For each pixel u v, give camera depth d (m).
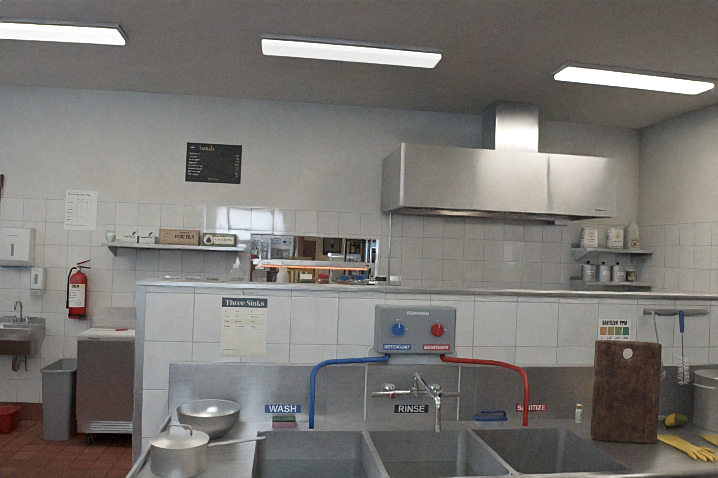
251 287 2.381
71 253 4.978
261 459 2.208
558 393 2.518
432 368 2.441
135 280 5.051
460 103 5.113
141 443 2.317
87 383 4.264
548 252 5.589
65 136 4.985
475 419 2.386
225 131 5.180
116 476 3.822
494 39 3.550
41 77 4.673
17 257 4.790
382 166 5.374
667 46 3.493
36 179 4.945
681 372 2.584
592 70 3.905
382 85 4.655
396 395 2.335
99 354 4.280
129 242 4.779
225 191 5.172
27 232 4.805
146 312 2.330
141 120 5.079
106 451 4.280
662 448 2.133
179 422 2.084
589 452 2.184
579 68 3.893
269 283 2.467
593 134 5.676
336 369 2.384
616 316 2.616
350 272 16.928
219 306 2.372
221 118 5.177
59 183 4.972
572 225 5.629
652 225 5.495
